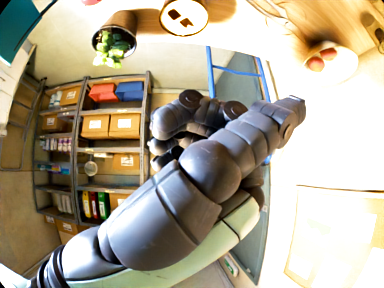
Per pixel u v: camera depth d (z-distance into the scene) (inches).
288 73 23.17
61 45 26.36
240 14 8.51
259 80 33.74
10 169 23.12
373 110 7.40
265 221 30.10
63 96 48.74
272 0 6.16
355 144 10.96
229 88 54.01
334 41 7.32
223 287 43.88
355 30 4.12
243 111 2.85
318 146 17.98
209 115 2.83
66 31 21.91
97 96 60.25
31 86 30.86
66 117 54.85
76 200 44.07
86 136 50.22
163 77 63.14
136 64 50.65
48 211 42.87
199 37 11.85
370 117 8.08
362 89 8.54
